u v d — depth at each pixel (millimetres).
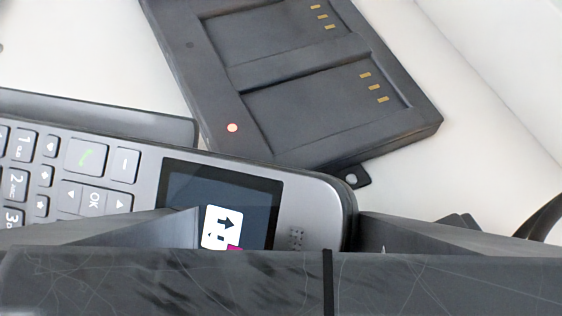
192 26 335
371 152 304
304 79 325
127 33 354
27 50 335
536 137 336
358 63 339
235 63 327
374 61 339
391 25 389
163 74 336
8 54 331
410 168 314
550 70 308
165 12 340
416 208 298
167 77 335
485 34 348
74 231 64
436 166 317
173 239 106
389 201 298
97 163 154
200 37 330
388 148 311
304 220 125
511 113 349
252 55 332
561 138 318
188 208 127
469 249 56
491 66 352
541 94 321
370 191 301
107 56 340
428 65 368
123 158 152
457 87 358
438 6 382
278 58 326
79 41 345
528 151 331
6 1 359
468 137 333
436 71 365
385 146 306
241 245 135
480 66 362
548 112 320
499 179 316
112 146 155
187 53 320
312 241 124
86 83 324
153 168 150
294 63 325
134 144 153
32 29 346
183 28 333
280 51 337
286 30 350
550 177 321
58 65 331
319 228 123
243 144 285
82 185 155
